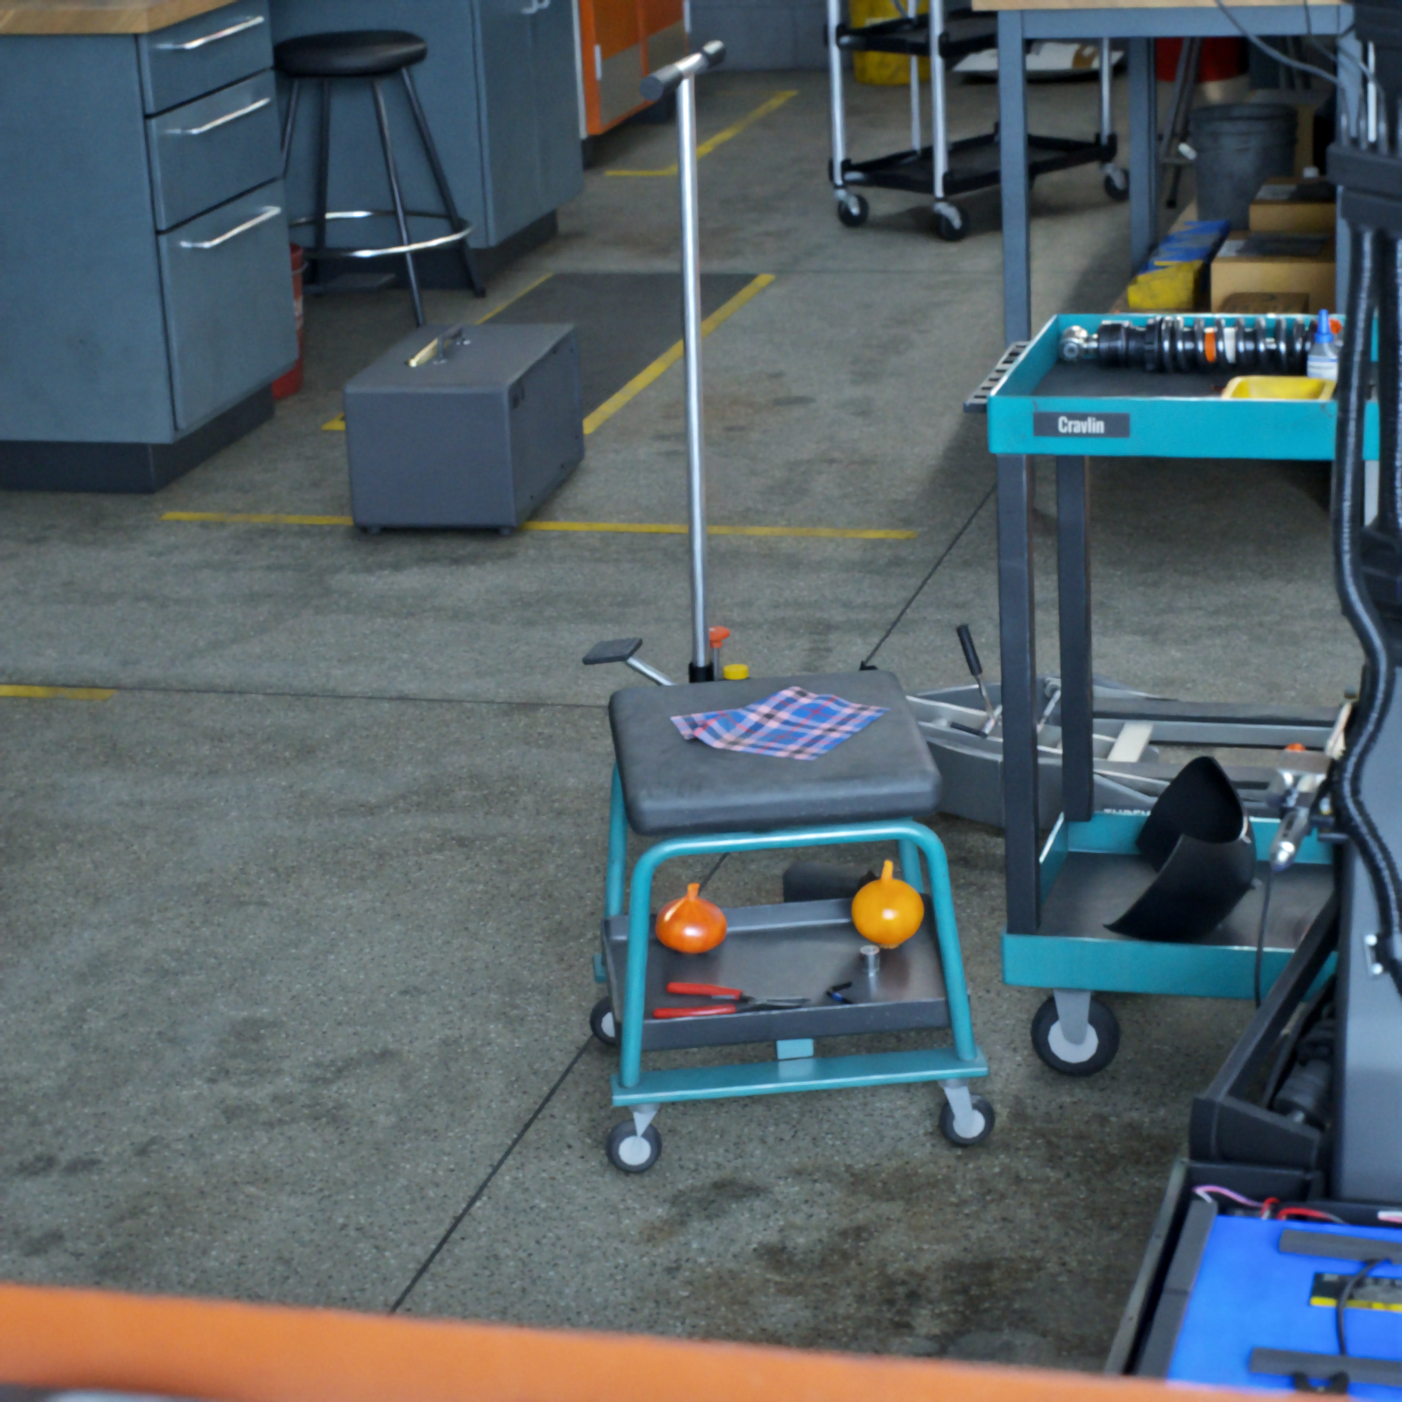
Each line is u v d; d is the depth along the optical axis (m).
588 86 9.689
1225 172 7.490
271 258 6.970
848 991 3.897
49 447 6.673
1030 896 3.867
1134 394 3.884
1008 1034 4.099
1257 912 4.042
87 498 6.642
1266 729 4.801
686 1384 1.599
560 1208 3.731
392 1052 4.137
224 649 5.687
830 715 3.864
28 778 5.132
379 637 5.708
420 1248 3.660
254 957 4.437
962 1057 3.787
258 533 6.347
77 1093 4.072
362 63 7.756
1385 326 2.913
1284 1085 3.186
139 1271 3.642
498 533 6.255
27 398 6.642
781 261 8.448
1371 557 3.021
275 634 5.752
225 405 6.824
